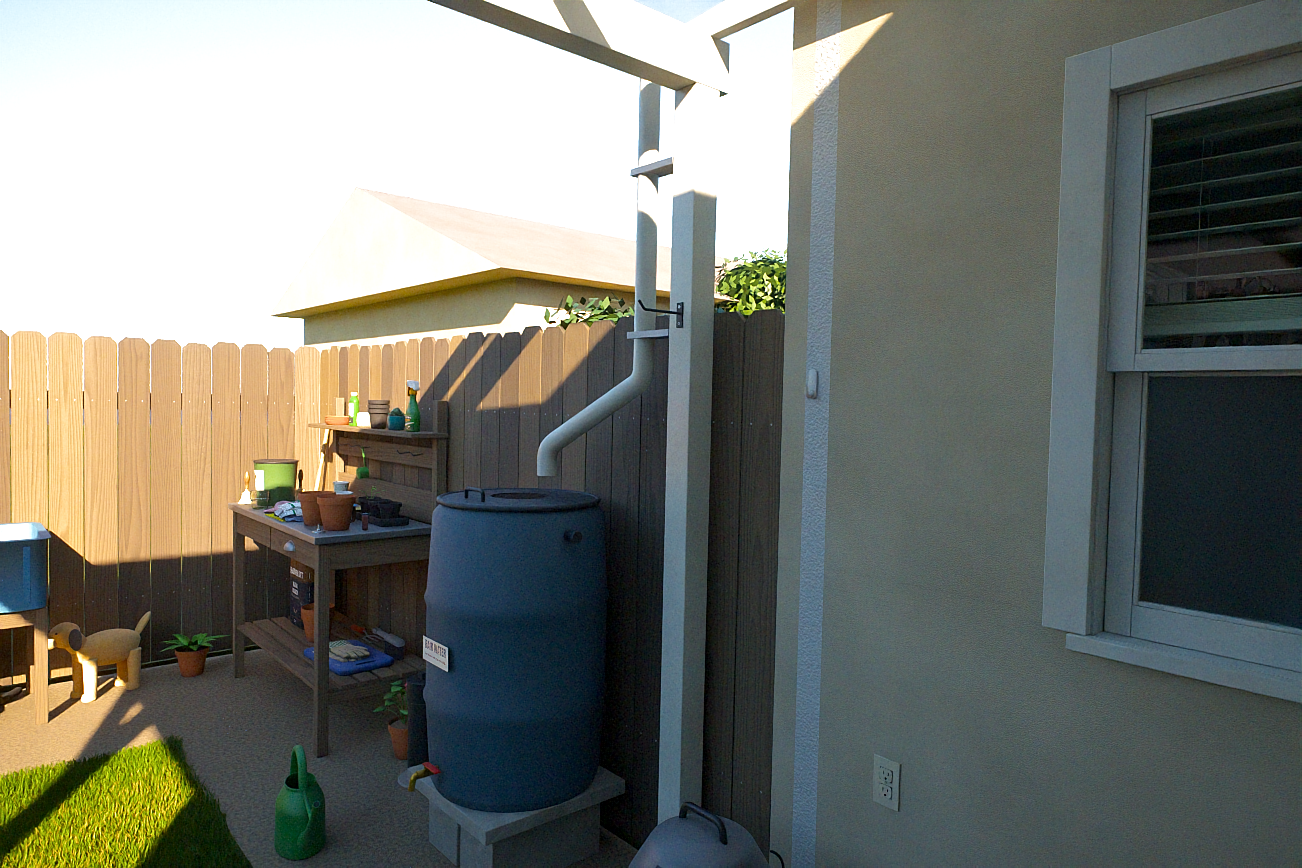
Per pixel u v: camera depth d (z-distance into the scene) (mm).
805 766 2117
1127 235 1543
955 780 1805
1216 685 1435
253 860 2519
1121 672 1550
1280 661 1403
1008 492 1711
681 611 2282
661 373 2524
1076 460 1587
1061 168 1604
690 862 1787
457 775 2376
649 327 2416
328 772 3118
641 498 2600
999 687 1729
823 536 2068
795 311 2130
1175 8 1474
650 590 2571
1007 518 1713
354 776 3091
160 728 3490
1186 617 1508
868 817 1975
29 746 3285
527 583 2324
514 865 2397
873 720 1962
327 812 2819
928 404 1847
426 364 3728
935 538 1837
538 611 2329
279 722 3583
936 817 1840
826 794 2068
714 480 2356
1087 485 1573
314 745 3257
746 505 2264
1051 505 1624
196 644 4136
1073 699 1616
